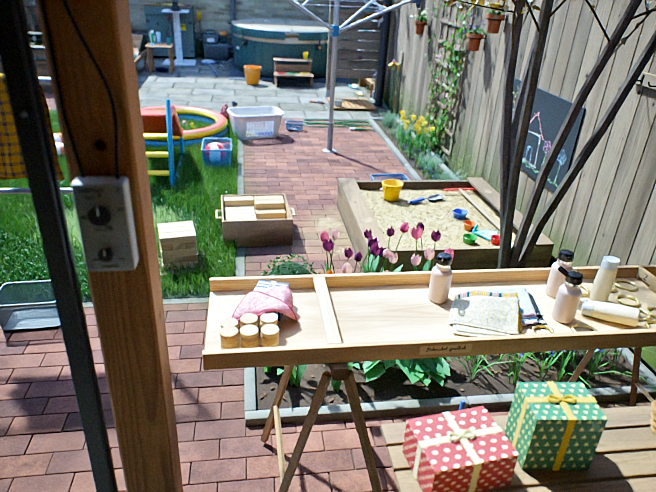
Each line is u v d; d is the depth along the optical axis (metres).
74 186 0.961
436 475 1.132
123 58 0.927
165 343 1.304
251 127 6.346
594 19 3.105
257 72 8.371
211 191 4.526
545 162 2.490
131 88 0.985
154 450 1.342
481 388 2.539
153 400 1.269
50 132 2.461
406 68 6.667
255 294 1.692
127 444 1.320
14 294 3.065
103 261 1.010
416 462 1.217
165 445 1.340
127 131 0.974
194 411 2.353
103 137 0.973
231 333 1.542
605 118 2.434
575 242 3.322
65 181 4.443
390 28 7.347
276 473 2.092
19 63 0.825
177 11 9.285
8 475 2.031
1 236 3.573
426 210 4.024
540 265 3.517
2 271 3.158
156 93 7.599
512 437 1.321
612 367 2.728
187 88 7.999
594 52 3.109
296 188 4.722
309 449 2.202
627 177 2.863
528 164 3.825
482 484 1.194
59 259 0.982
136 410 1.275
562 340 1.657
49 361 2.590
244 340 1.550
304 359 1.545
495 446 1.197
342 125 6.637
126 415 1.278
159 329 1.222
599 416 1.212
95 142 0.975
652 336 1.704
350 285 1.918
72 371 1.099
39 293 3.015
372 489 1.878
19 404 2.341
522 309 1.780
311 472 2.105
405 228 2.903
